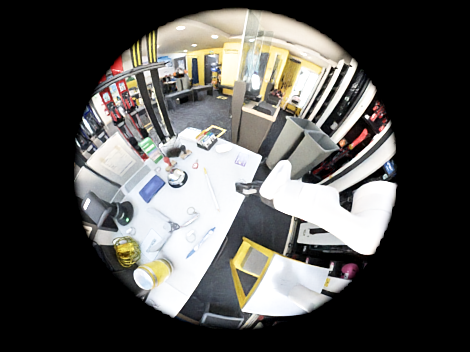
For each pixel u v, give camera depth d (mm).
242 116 1076
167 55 2434
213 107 2721
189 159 399
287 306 133
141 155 677
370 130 493
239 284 329
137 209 238
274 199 174
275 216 1071
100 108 1251
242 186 229
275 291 196
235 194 337
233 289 548
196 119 2145
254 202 1150
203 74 4243
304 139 716
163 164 364
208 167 389
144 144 269
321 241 538
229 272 664
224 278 618
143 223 219
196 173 364
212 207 299
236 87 817
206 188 334
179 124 1950
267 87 2008
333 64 996
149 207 255
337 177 653
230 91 3787
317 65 1686
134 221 212
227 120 2267
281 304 147
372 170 313
